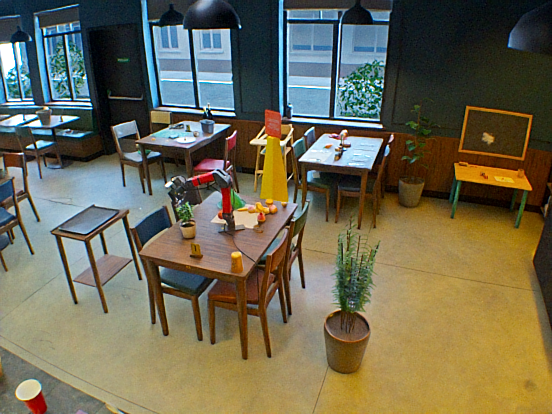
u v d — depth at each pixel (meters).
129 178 5.725
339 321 2.585
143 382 2.496
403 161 4.975
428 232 4.232
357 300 2.329
